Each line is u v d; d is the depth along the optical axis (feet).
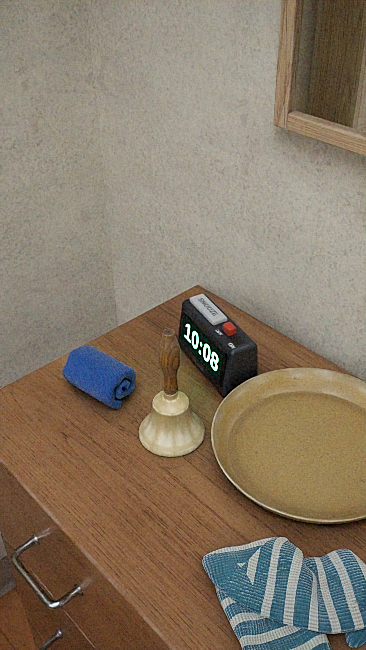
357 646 1.969
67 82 3.519
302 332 3.223
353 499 2.387
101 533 2.320
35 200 3.716
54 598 3.038
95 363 2.775
